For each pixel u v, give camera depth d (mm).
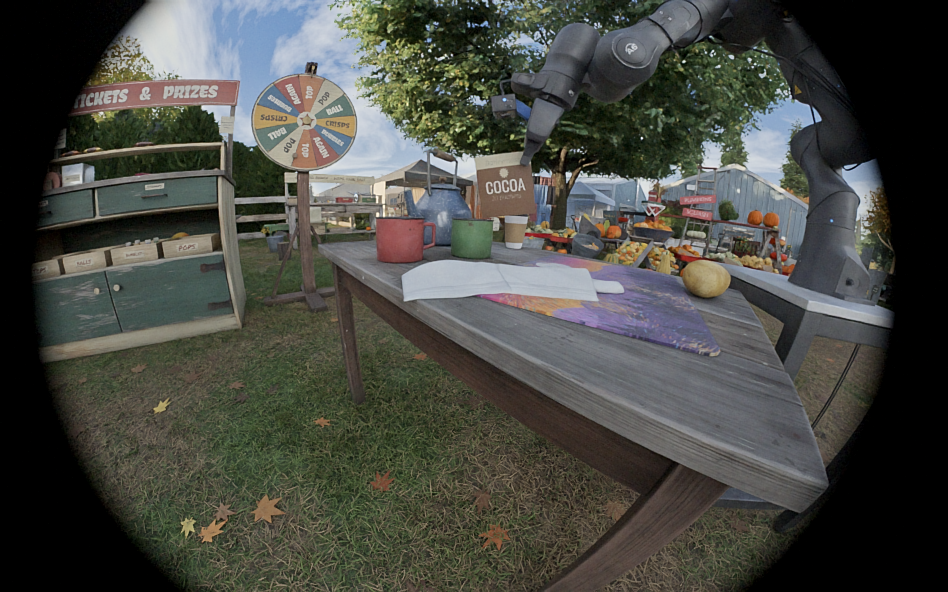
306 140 1393
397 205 10000
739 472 65
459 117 6721
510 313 232
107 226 810
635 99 4070
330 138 1489
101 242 796
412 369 1007
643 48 250
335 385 843
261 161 5360
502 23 3947
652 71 273
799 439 59
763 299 305
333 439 610
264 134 1212
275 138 1264
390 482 511
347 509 422
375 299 462
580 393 133
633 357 156
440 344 314
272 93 1151
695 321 210
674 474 112
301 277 2238
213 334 1056
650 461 134
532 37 4013
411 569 311
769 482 53
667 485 115
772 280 323
